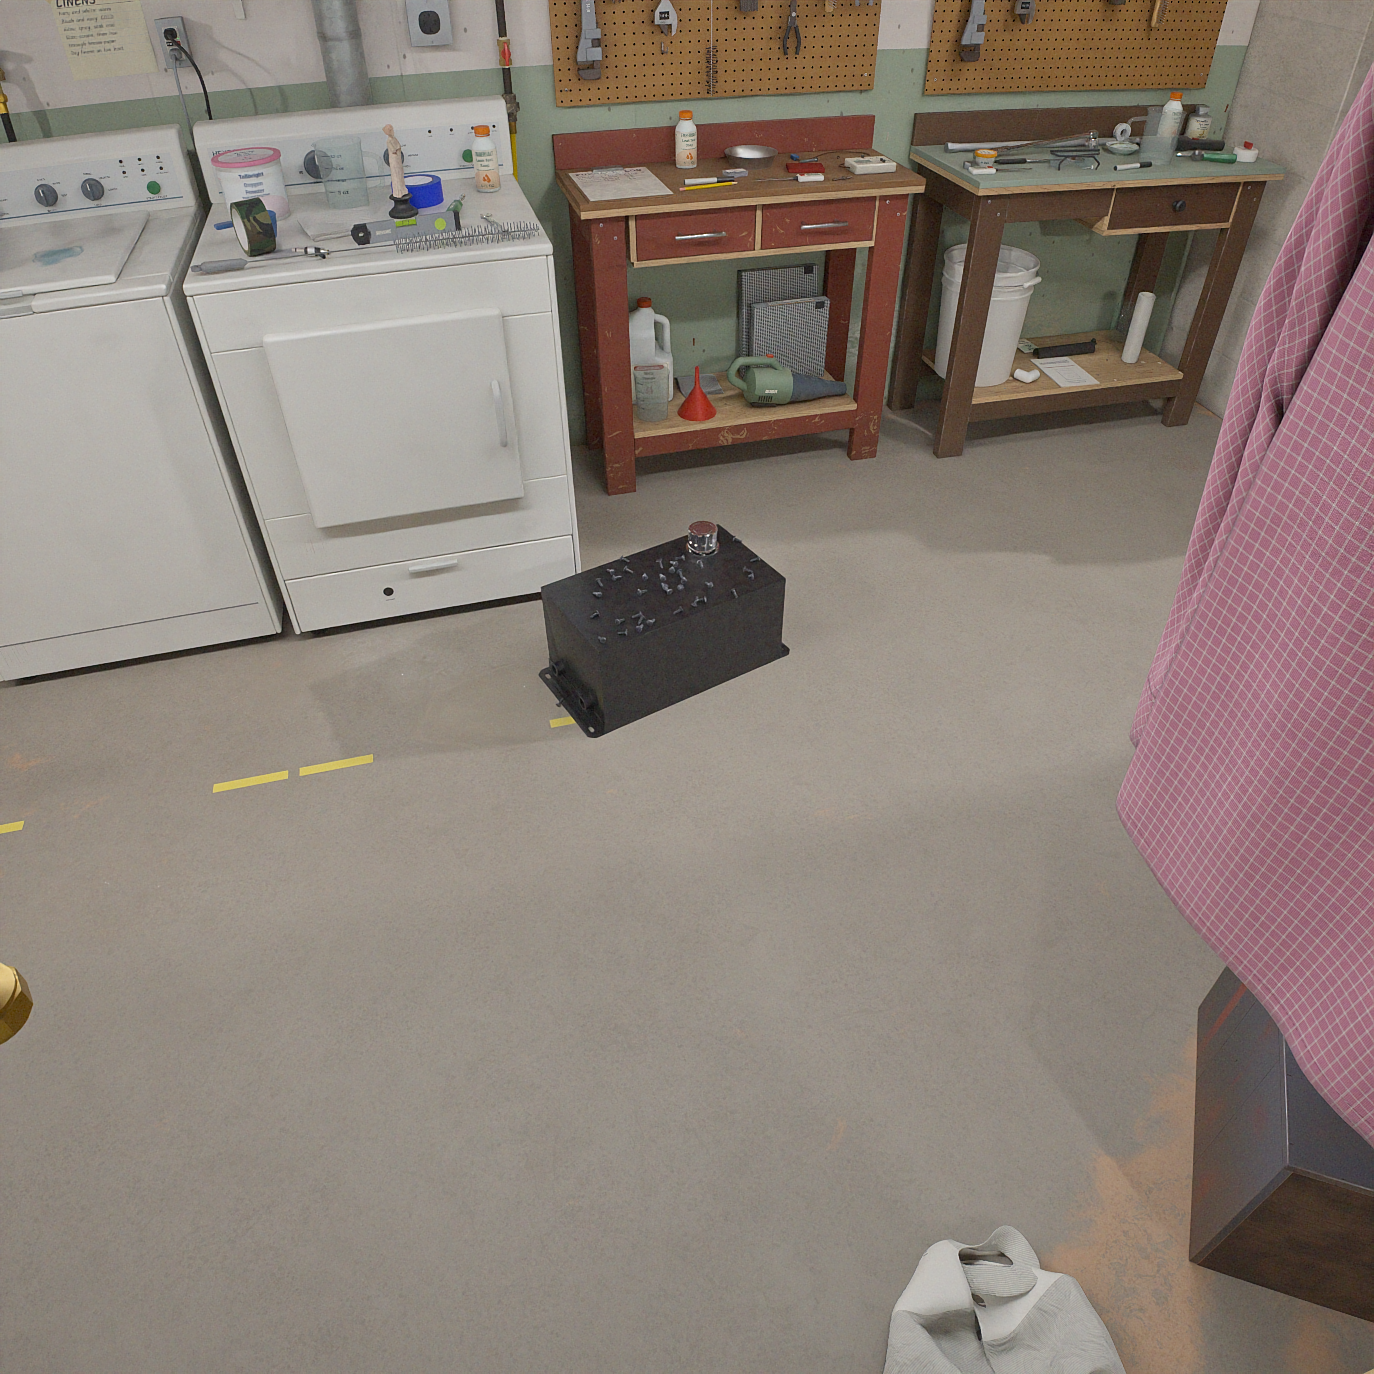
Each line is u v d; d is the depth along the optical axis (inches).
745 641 91.13
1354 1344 50.98
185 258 81.88
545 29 96.70
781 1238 56.14
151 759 85.42
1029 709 89.99
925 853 77.52
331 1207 57.31
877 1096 62.61
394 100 97.12
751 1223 56.78
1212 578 25.07
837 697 91.30
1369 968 23.39
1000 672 93.90
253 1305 53.15
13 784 83.09
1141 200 109.29
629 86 101.50
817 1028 66.27
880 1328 52.48
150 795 82.21
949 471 122.85
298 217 84.00
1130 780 30.23
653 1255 55.46
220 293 74.58
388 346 79.60
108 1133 60.39
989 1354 51.01
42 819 80.12
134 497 83.67
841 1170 59.08
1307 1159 45.59
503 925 72.58
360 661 95.41
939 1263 53.21
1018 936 71.64
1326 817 23.52
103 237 80.76
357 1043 65.39
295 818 80.36
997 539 111.23
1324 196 19.66
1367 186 18.91
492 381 83.80
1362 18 101.10
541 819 80.31
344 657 95.88
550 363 85.76
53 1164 58.79
